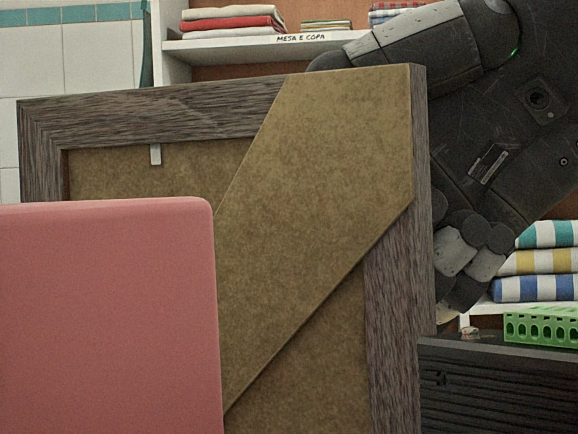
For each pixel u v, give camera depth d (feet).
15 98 11.739
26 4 11.737
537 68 1.772
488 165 1.834
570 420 1.070
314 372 1.572
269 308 1.571
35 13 11.696
